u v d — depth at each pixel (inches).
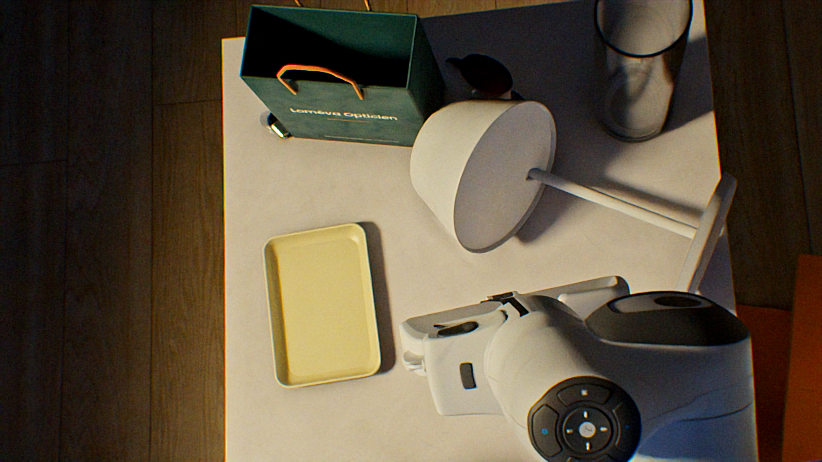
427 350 33.21
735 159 91.31
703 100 55.73
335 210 57.53
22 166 101.18
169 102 100.33
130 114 100.66
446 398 33.40
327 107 52.61
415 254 56.37
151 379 95.16
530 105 51.88
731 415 29.39
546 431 27.80
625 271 54.53
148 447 93.91
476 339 32.77
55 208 99.83
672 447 29.50
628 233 54.91
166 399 94.53
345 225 56.46
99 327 96.84
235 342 56.86
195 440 93.39
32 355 97.22
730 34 93.59
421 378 54.98
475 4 97.75
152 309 96.44
